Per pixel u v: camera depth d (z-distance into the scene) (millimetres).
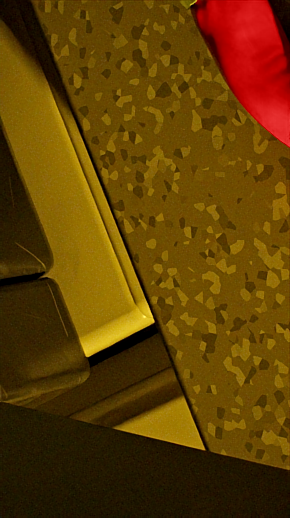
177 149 286
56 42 304
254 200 275
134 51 291
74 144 381
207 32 261
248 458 283
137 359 395
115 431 110
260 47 256
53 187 387
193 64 281
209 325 286
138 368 396
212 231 283
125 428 385
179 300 290
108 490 103
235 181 278
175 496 104
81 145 379
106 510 101
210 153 281
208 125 281
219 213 281
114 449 108
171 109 286
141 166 293
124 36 292
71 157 382
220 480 107
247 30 256
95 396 407
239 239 279
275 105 253
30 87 389
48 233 390
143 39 289
